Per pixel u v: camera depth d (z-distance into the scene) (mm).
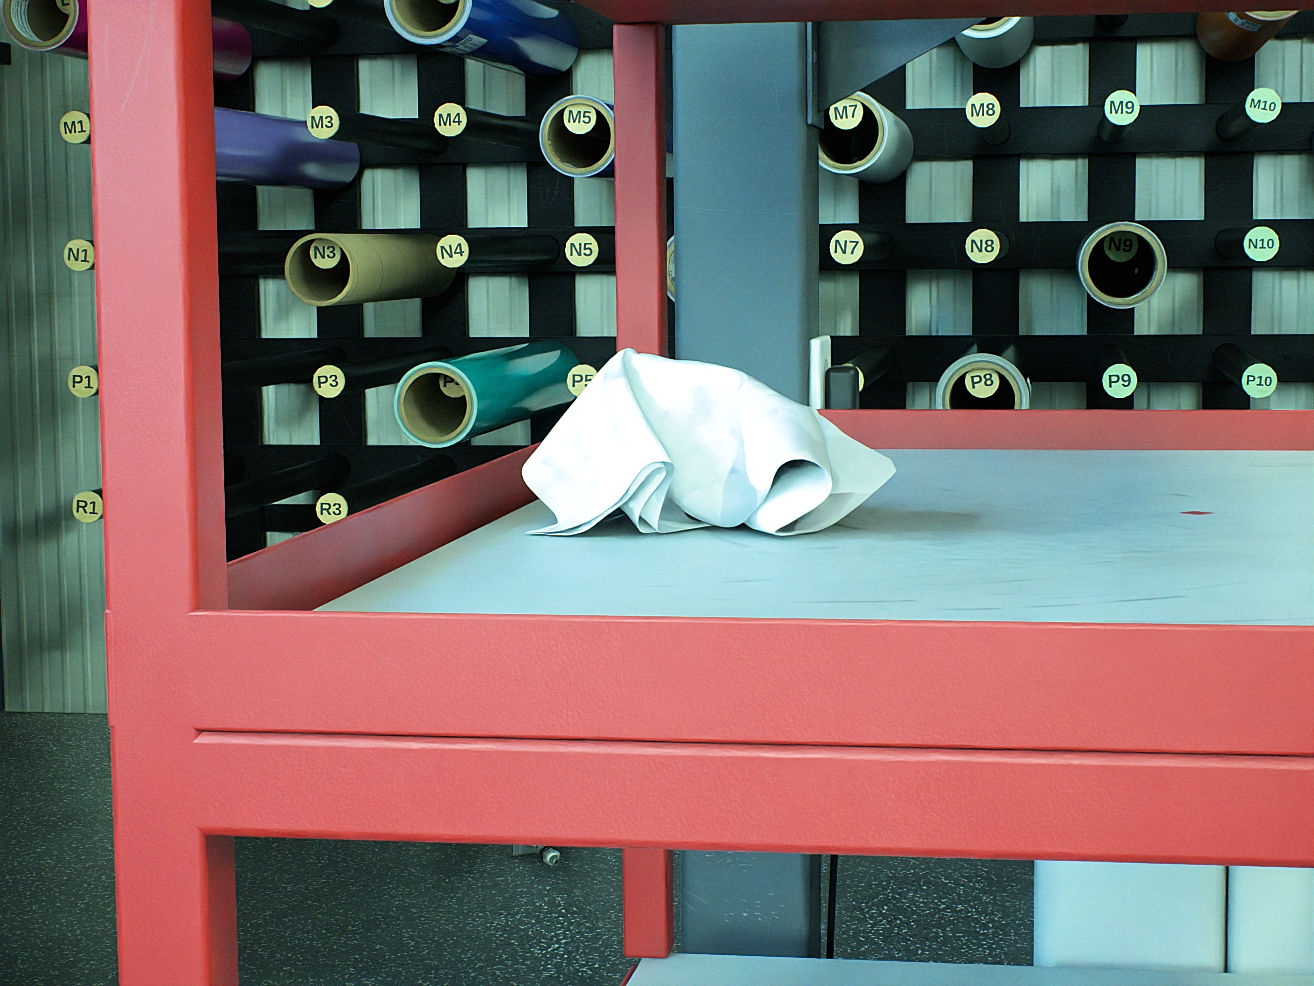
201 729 742
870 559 1035
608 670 719
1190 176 3343
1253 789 692
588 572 1003
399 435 3561
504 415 2994
